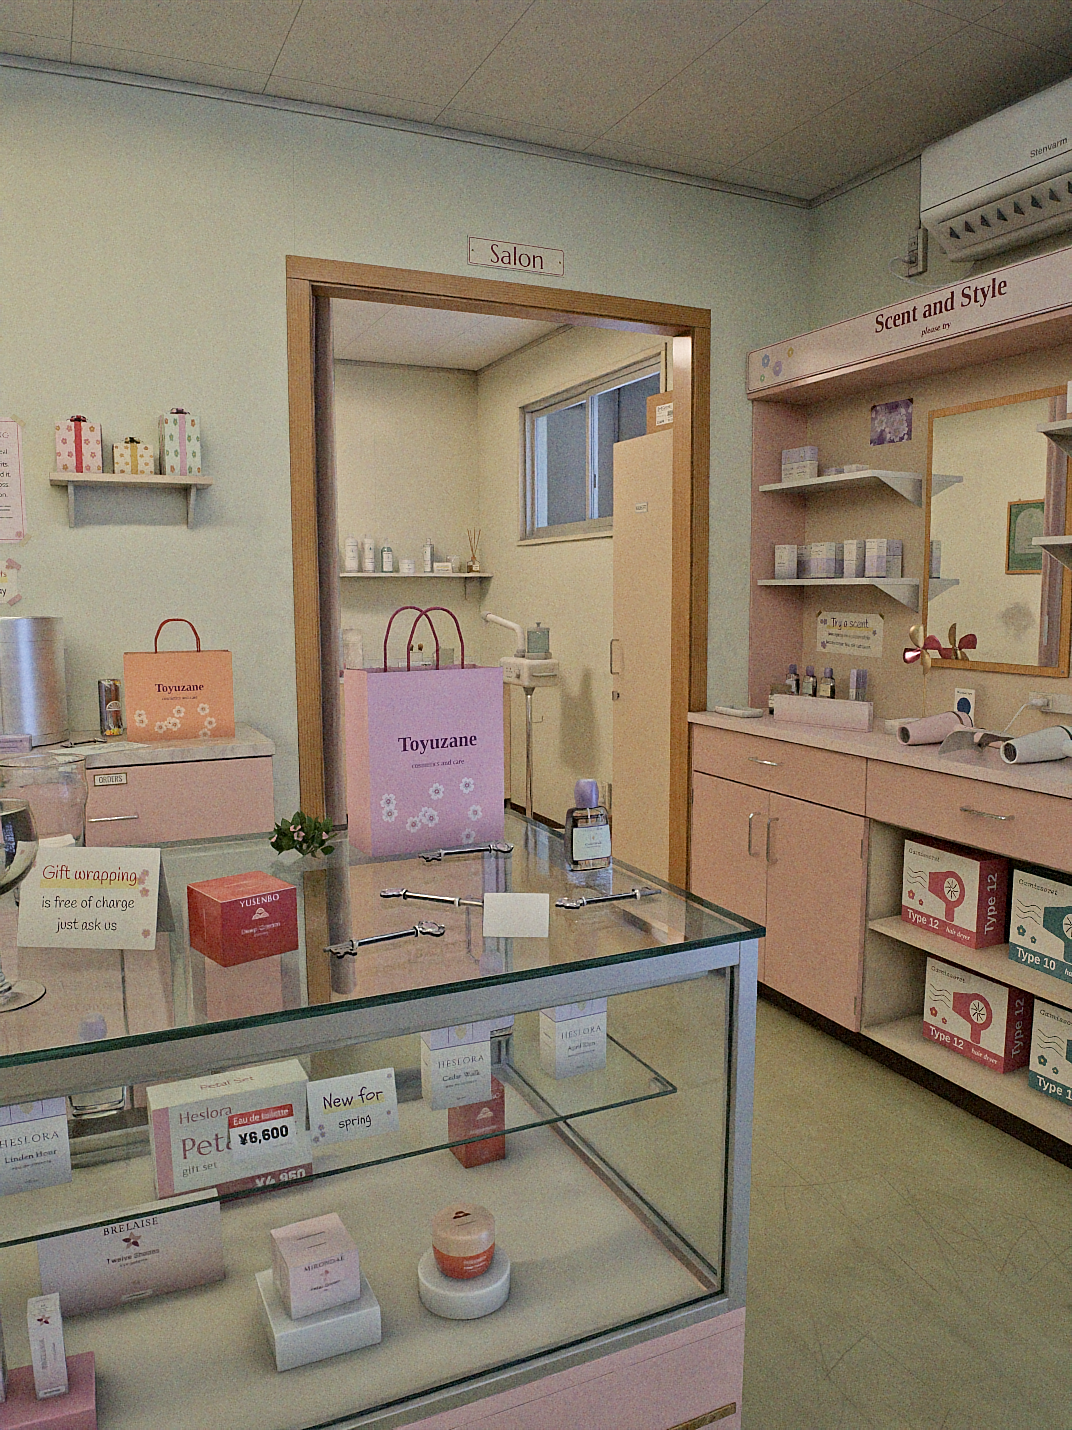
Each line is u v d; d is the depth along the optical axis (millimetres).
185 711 2373
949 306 2493
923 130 2750
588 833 1153
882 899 2650
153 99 2446
